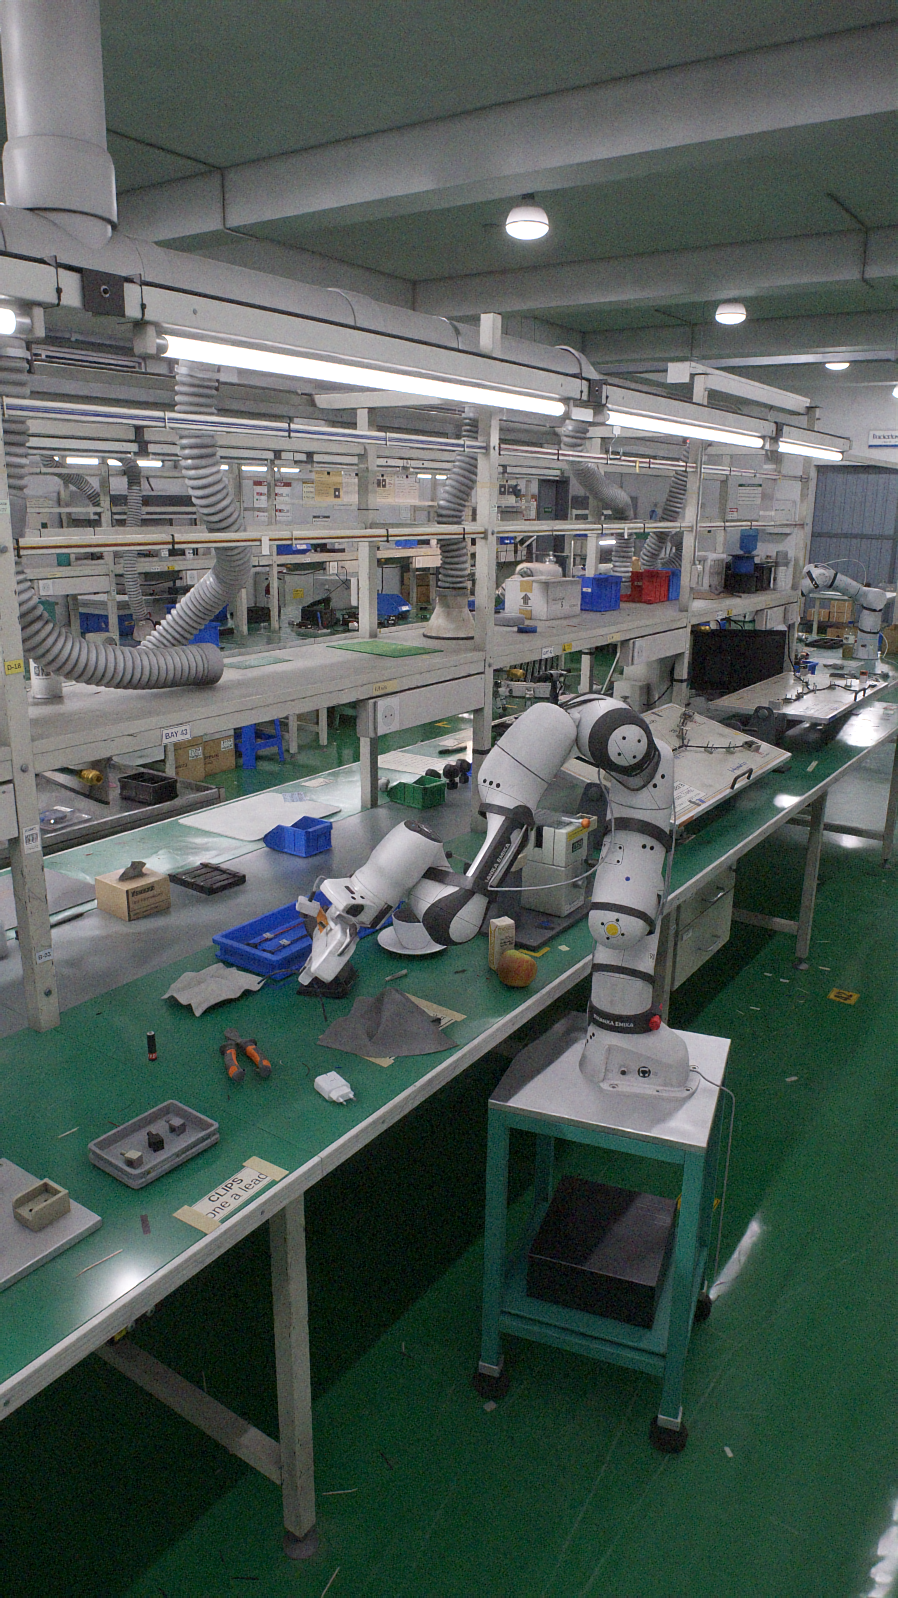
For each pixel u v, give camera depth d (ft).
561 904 7.479
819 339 31.474
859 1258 7.905
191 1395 5.933
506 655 9.370
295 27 12.696
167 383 8.172
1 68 13.945
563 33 12.756
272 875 8.375
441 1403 6.571
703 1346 7.053
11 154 5.464
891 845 16.476
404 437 7.697
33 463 28.782
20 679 5.373
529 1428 6.398
